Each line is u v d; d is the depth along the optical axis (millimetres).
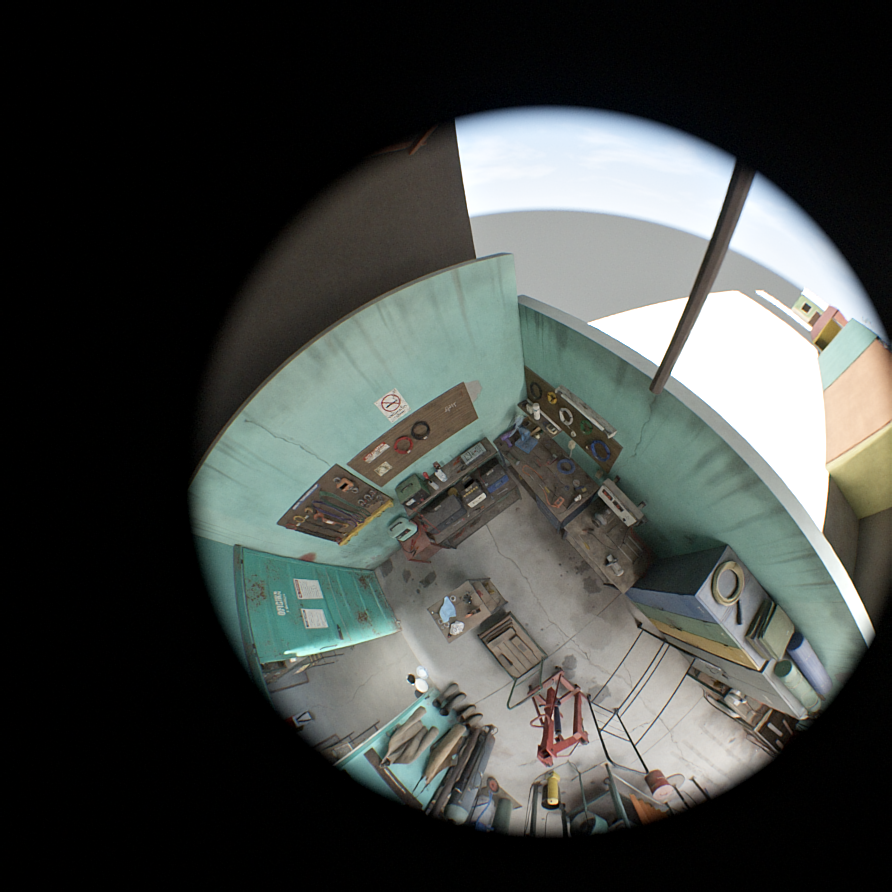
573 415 1866
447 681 1982
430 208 1219
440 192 1114
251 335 789
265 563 932
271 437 739
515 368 1991
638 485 1713
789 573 761
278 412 712
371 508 1843
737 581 1028
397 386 1299
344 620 1480
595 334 1194
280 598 909
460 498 2605
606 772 1308
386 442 1527
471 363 1619
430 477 2228
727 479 942
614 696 1925
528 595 2587
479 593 2099
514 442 2541
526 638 2199
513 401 2343
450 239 1667
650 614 2081
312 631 1035
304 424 903
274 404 668
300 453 975
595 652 2234
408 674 1951
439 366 1437
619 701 1884
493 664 2149
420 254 1611
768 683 672
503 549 2857
